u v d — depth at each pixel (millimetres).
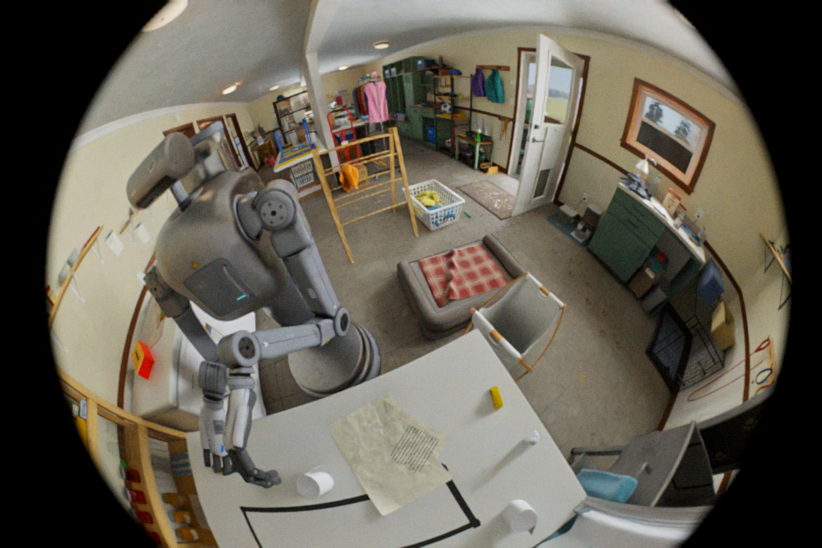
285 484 338
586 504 219
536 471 352
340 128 3336
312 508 302
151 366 437
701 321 827
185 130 1320
